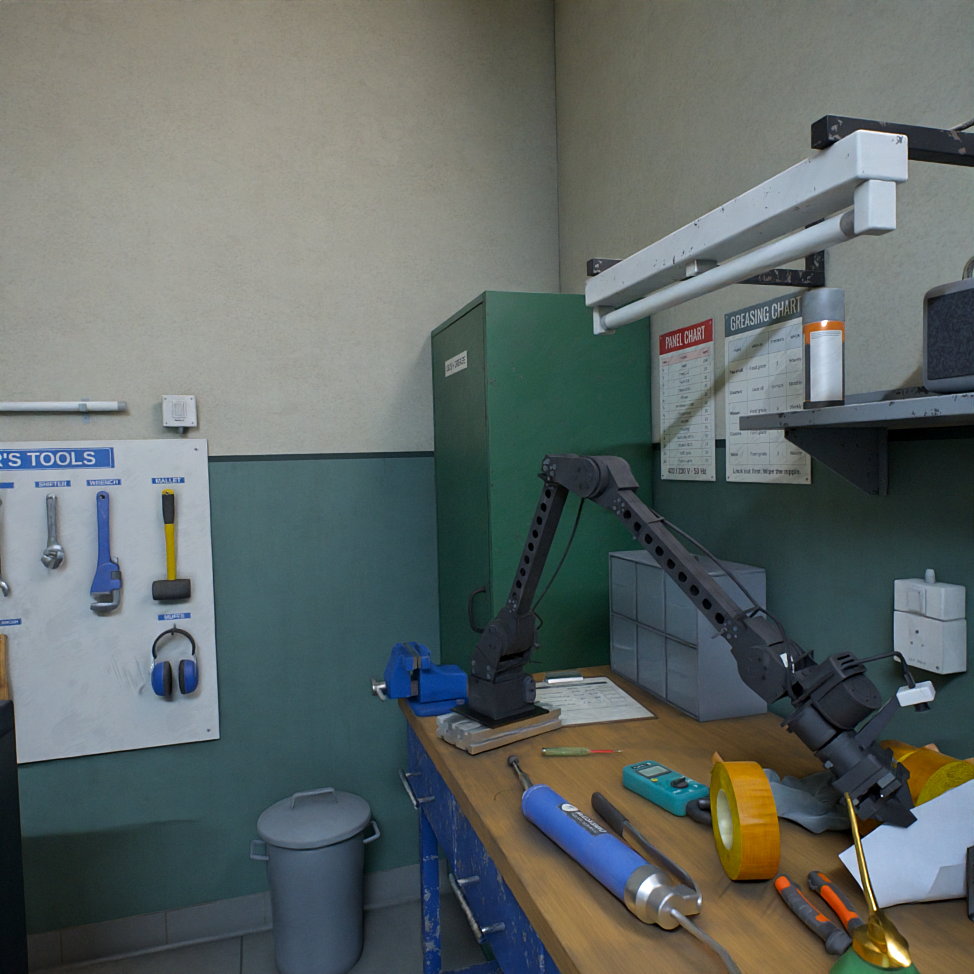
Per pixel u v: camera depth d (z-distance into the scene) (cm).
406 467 245.3
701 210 177.0
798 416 115.6
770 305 154.1
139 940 226.6
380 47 238.0
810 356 124.6
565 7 245.5
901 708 127.1
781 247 85.3
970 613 114.1
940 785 96.2
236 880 234.4
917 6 118.9
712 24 170.2
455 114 245.8
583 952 82.9
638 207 205.2
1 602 211.3
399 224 241.8
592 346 195.3
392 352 242.6
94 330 217.4
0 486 210.2
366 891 246.2
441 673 166.0
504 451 189.3
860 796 91.7
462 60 245.8
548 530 135.1
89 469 216.6
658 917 84.3
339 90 234.9
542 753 137.5
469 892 125.5
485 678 145.8
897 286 124.6
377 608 244.2
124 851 224.8
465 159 247.3
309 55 231.9
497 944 111.0
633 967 80.3
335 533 239.4
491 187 250.2
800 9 143.5
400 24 239.6
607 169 221.7
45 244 213.0
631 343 198.5
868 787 88.8
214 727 229.0
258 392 231.1
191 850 230.3
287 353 233.2
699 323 178.5
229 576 230.6
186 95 222.2
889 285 126.1
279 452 233.5
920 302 120.4
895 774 89.5
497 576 190.0
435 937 179.9
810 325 124.4
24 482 211.9
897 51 122.8
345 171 236.3
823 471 142.3
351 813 217.6
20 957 130.5
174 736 225.8
